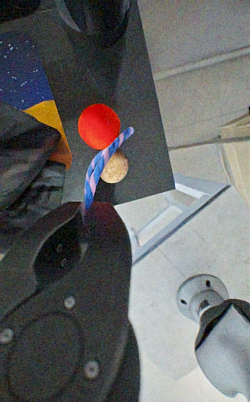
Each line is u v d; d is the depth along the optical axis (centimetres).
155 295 37.1
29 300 7.3
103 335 6.4
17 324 6.6
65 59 24.8
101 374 5.5
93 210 13.1
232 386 24.1
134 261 36.6
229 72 108.1
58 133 25.3
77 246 13.8
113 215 12.5
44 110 25.8
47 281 10.5
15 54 24.2
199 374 157.5
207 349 27.6
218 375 25.5
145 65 25.3
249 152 60.4
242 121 70.3
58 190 28.2
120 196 29.1
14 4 23.2
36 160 22.8
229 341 25.5
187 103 110.7
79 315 6.9
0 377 5.5
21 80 24.9
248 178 67.1
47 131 24.9
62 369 5.6
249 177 66.0
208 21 66.9
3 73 24.6
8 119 25.5
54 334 6.4
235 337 25.2
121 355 6.4
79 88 25.6
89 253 9.2
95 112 21.9
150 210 124.1
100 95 25.9
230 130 71.8
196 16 62.2
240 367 23.3
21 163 21.2
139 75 25.6
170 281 36.6
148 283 36.4
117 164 24.5
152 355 40.4
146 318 38.2
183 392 161.1
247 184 69.7
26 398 5.1
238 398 165.7
